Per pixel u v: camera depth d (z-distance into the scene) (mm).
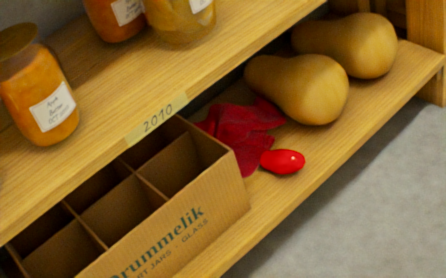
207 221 814
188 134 872
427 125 1092
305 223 1001
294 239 983
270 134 982
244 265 970
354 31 951
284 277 932
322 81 887
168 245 781
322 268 925
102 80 681
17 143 635
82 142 604
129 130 599
